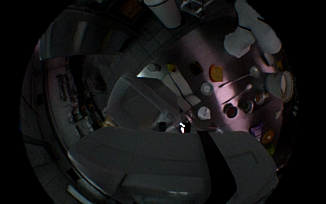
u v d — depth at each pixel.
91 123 2.573
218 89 0.464
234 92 0.410
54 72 1.577
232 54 0.309
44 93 1.115
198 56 0.435
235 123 0.476
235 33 0.154
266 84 0.221
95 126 3.149
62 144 1.533
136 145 0.063
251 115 0.380
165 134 0.078
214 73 0.426
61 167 1.049
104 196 1.708
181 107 0.646
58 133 1.530
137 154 0.053
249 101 0.342
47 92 1.277
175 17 0.629
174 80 0.583
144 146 0.062
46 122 1.114
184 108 0.638
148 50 1.274
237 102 0.421
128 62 1.560
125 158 0.050
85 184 1.479
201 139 0.058
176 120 0.152
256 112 0.346
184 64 0.502
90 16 0.289
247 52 0.238
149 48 1.249
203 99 0.543
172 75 0.573
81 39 0.522
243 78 0.337
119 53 1.553
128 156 0.053
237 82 0.373
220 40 0.307
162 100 0.151
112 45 1.116
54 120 1.484
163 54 0.529
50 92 1.437
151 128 0.108
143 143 0.065
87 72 2.652
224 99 0.467
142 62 1.432
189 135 0.073
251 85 0.311
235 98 0.420
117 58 1.637
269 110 0.258
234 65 0.339
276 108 0.199
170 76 0.582
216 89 0.471
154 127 0.111
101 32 0.677
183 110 0.648
